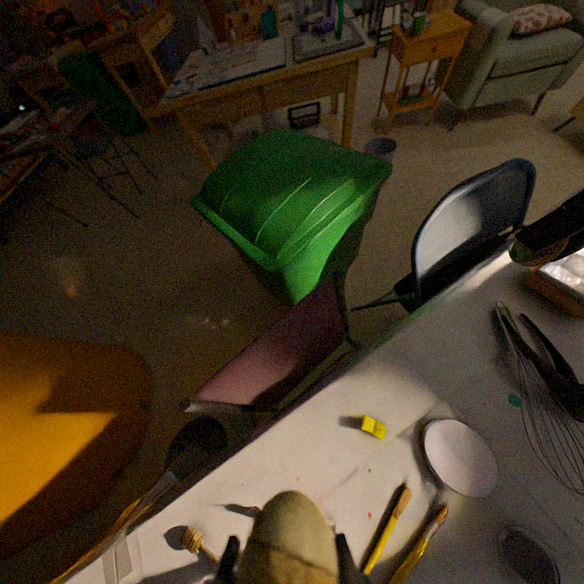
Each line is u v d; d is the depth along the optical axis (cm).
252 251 50.0
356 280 124.4
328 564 7.5
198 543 29.8
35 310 166.8
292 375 51.8
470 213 51.6
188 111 108.8
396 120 192.4
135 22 226.8
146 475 98.3
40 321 159.9
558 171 132.6
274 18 115.8
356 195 52.1
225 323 128.0
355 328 111.3
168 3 257.5
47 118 162.2
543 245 19.9
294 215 46.7
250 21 122.9
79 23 360.4
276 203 49.1
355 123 203.2
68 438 75.9
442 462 29.0
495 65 132.9
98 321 148.5
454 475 28.2
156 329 135.7
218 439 98.7
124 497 95.9
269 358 37.9
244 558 7.9
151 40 228.1
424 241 48.6
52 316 159.9
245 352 33.4
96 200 231.6
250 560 7.6
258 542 7.8
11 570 91.3
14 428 63.7
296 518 8.3
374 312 113.4
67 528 94.5
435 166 155.5
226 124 173.6
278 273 47.6
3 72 388.3
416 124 183.8
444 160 156.6
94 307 155.7
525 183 51.0
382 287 119.2
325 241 57.4
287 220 46.9
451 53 137.9
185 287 147.6
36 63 259.7
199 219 180.5
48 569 89.0
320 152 56.0
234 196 55.9
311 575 7.0
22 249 213.6
